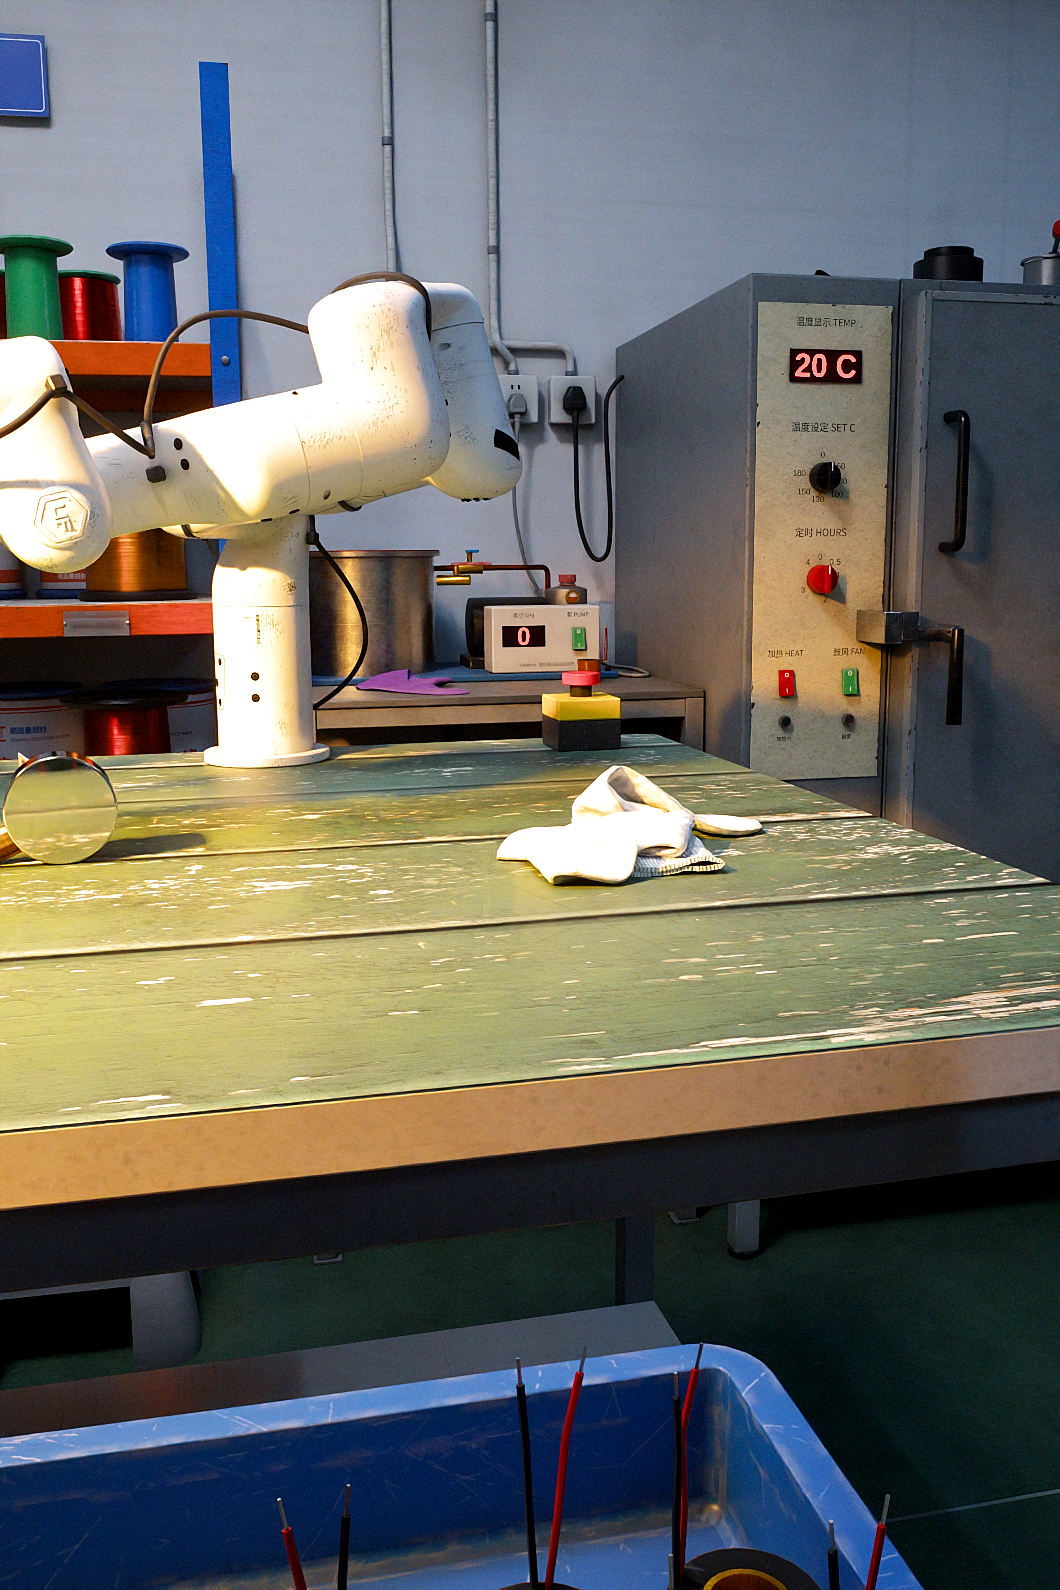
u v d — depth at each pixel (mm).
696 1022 586
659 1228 2268
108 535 900
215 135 1895
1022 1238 2218
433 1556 431
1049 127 2666
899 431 1956
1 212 2308
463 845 953
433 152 2437
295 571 1319
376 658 2287
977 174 2652
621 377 2500
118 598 2035
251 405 950
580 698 1415
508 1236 2246
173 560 2078
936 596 1945
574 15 2446
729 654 2026
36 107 2273
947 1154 588
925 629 1936
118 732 2096
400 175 2432
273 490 950
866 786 2046
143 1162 494
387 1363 1496
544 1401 433
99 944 713
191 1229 513
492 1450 432
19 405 861
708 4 2491
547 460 2574
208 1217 514
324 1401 427
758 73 2531
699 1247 2204
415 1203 533
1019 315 1899
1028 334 1906
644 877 853
